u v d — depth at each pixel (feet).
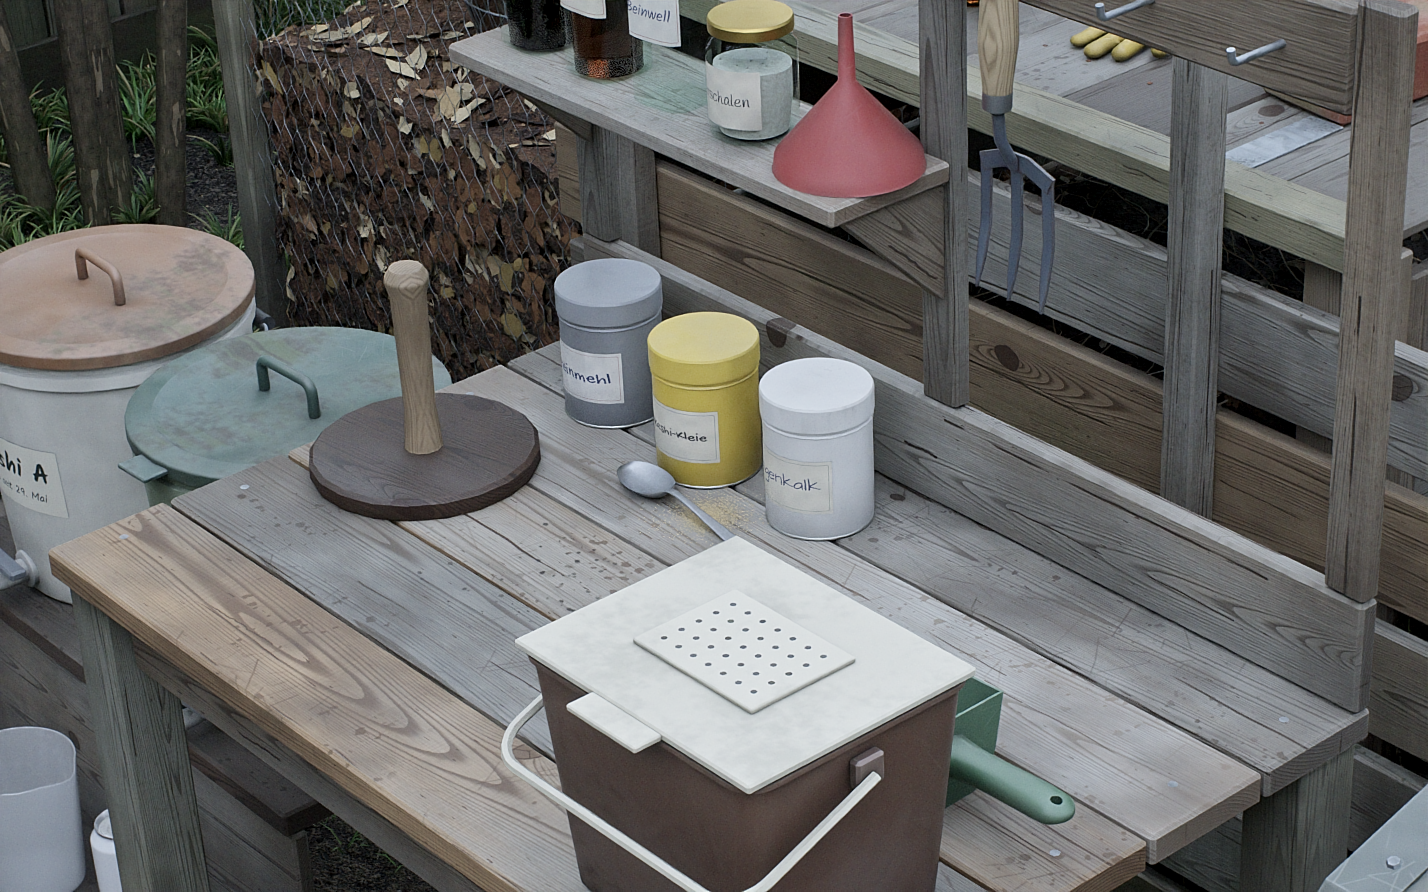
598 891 7.216
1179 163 9.332
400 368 8.870
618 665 6.862
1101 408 10.193
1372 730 9.760
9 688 11.147
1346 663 7.687
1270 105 10.135
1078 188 13.039
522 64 8.842
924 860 6.999
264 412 9.811
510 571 8.520
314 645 8.243
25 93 16.826
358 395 9.881
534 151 13.618
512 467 8.883
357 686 8.064
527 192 13.573
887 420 8.755
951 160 8.147
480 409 9.191
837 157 7.967
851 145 7.969
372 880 11.926
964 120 8.112
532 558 8.574
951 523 8.633
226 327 10.453
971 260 10.424
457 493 8.770
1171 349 9.653
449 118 14.106
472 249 14.100
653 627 6.989
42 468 10.483
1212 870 10.612
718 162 8.210
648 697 6.748
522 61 8.861
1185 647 8.044
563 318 9.088
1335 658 7.710
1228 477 9.848
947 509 8.700
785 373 8.563
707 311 9.235
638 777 6.821
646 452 9.058
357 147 14.551
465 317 14.453
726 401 8.727
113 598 8.508
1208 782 7.531
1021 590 8.317
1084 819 7.424
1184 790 7.507
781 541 8.592
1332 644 7.700
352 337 10.195
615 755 6.860
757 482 8.879
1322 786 7.782
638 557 8.554
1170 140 9.328
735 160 8.200
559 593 8.411
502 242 13.736
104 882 9.971
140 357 10.222
